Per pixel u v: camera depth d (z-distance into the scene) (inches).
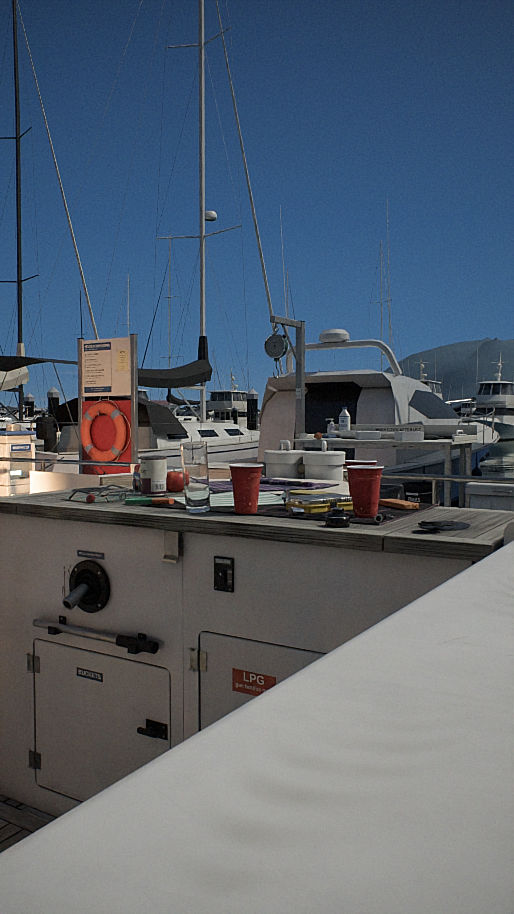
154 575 67.14
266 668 61.12
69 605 69.36
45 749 75.90
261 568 60.95
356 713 17.47
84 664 72.41
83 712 72.74
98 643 71.23
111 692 70.62
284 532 58.55
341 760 15.07
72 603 68.57
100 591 70.31
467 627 24.65
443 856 11.76
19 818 75.04
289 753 15.39
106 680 70.91
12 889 10.95
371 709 17.71
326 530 56.58
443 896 10.78
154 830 12.52
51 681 75.02
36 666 76.02
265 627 60.97
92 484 113.65
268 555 60.54
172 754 15.38
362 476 61.86
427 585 53.41
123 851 11.91
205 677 64.53
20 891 10.91
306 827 12.60
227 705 63.39
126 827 12.61
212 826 12.64
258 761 15.03
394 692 18.81
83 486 114.94
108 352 288.46
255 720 17.08
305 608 58.88
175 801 13.47
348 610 56.86
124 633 69.38
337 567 57.22
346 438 222.62
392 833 12.42
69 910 10.48
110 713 70.80
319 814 13.02
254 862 11.61
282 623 60.08
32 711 76.68
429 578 53.31
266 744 15.82
